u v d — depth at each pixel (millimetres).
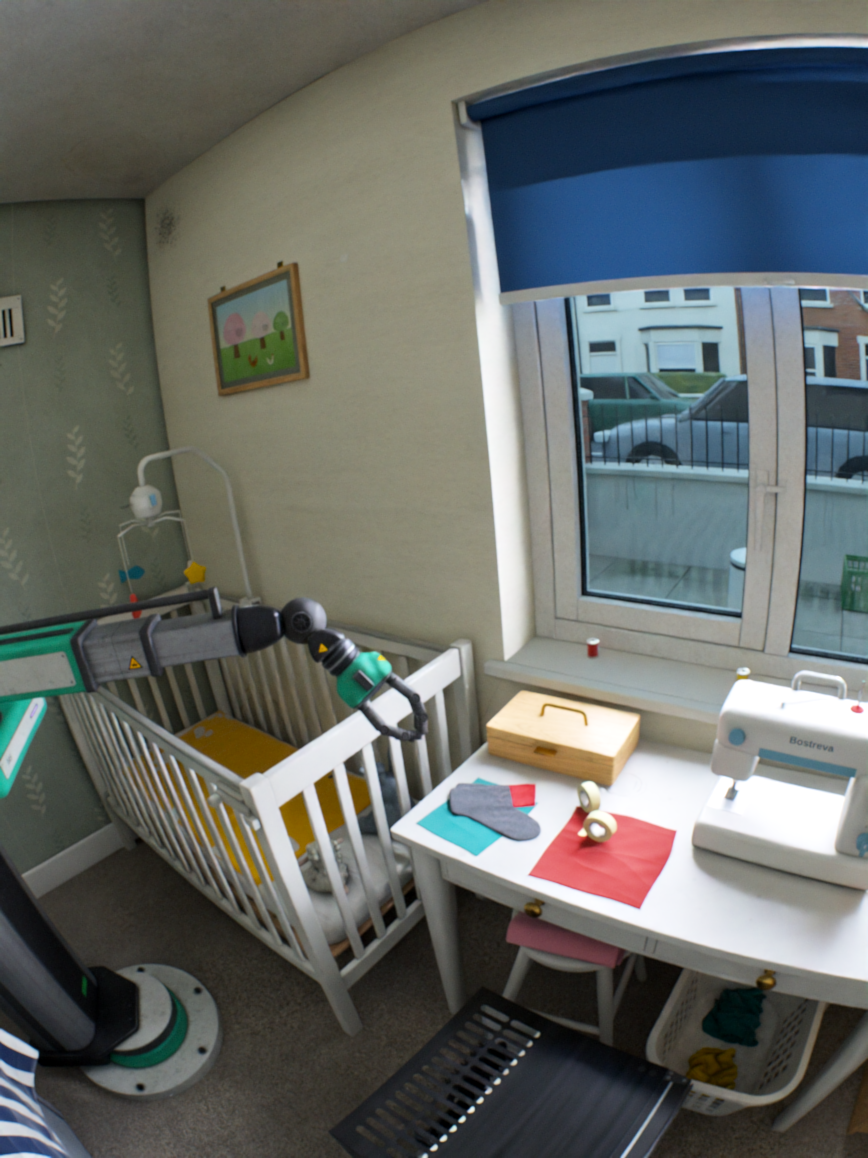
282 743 1977
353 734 1126
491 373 1206
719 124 751
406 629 1561
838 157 651
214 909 1679
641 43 704
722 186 803
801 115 653
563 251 1032
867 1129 609
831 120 625
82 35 629
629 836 941
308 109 1160
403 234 1159
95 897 1685
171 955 1474
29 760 1655
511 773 1161
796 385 942
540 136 953
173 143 1297
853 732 687
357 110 1090
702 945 693
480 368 1176
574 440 1299
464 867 942
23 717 938
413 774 1759
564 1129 607
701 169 811
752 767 808
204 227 1527
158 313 1804
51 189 1311
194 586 2107
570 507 1338
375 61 1006
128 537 1919
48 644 794
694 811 970
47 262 1453
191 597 859
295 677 1963
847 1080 806
